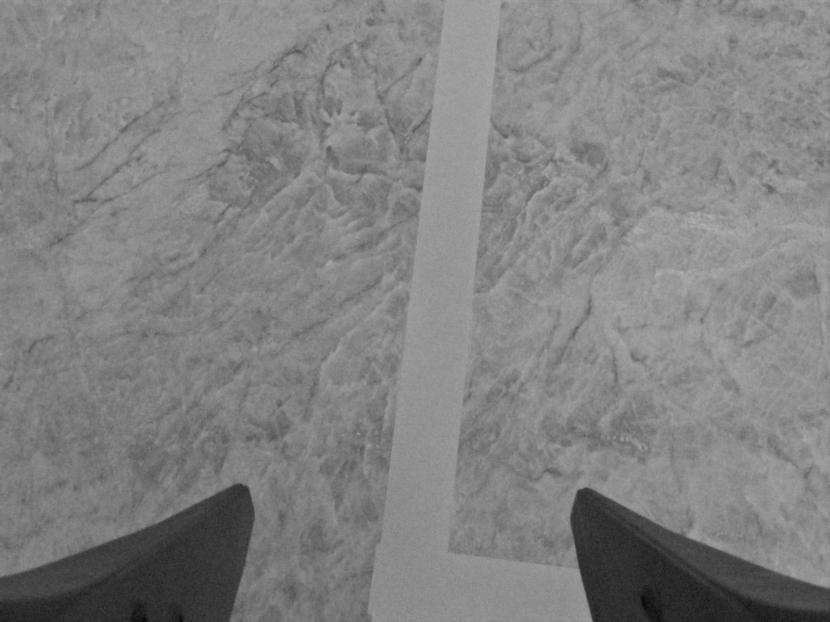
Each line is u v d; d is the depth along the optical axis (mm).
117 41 429
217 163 409
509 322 386
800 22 433
